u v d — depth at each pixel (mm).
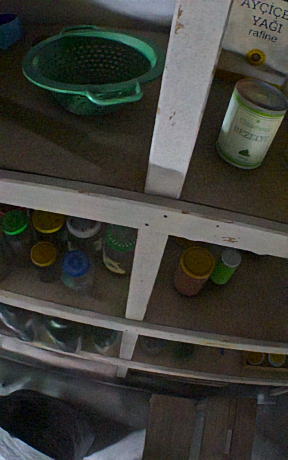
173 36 243
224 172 459
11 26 567
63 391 1613
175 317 844
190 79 278
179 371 1249
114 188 419
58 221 811
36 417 881
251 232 422
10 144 444
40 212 819
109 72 530
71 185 414
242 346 839
